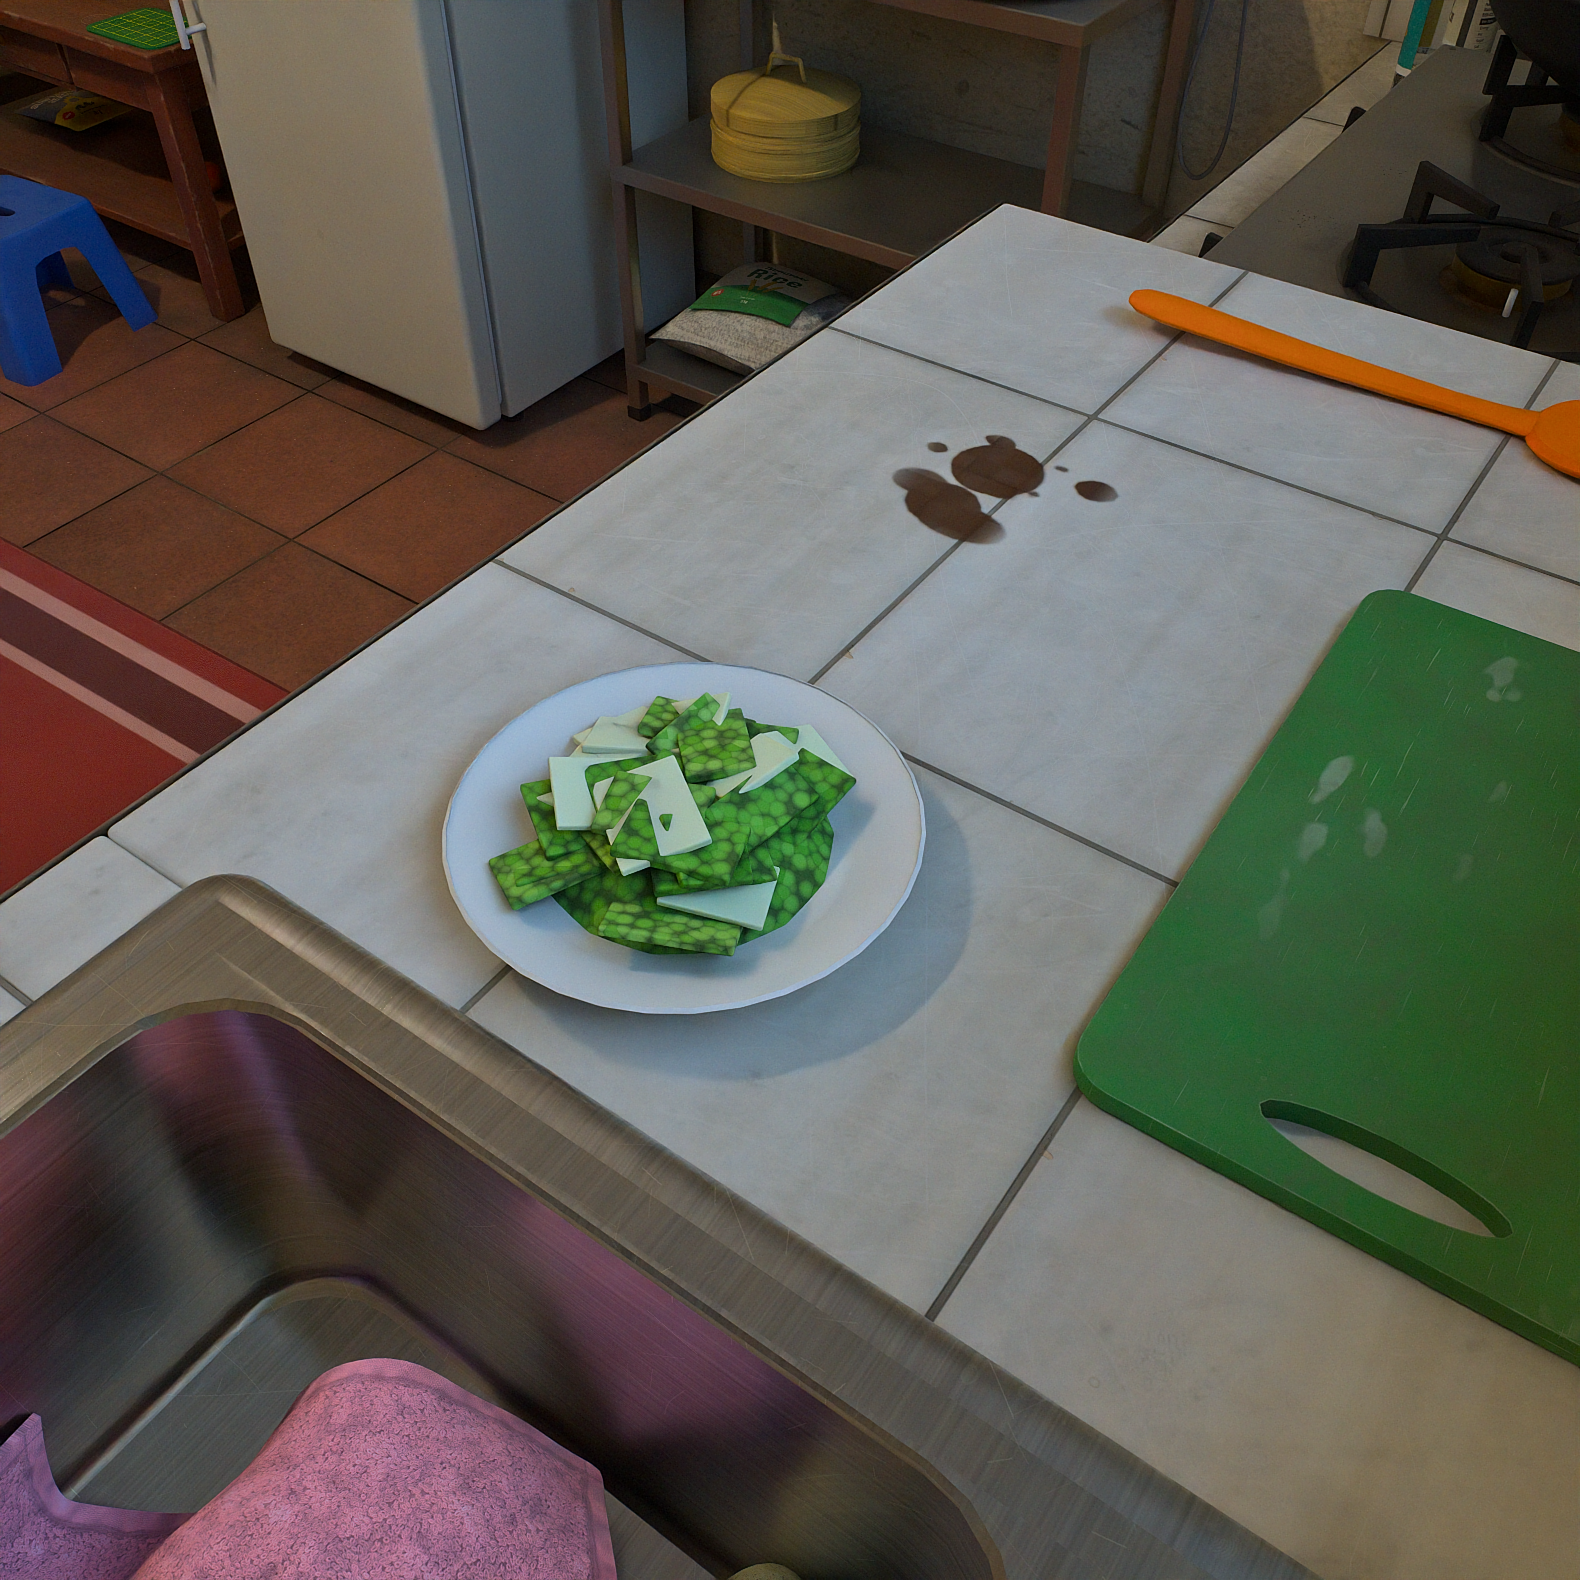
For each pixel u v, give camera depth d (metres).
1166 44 1.856
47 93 2.984
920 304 0.924
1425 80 1.330
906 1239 0.468
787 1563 0.522
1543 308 1.012
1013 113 2.032
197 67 2.328
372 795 0.610
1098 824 0.599
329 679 0.662
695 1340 0.463
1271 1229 0.471
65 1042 0.517
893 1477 0.430
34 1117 0.501
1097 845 0.591
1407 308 1.009
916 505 0.763
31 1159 0.507
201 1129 0.566
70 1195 0.528
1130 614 0.699
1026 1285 0.457
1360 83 1.595
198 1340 0.617
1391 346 0.888
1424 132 1.241
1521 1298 0.443
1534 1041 0.510
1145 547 0.738
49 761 1.759
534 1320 0.543
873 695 0.656
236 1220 0.604
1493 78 1.185
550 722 0.616
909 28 2.050
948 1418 0.425
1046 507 0.763
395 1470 0.493
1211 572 0.723
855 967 0.546
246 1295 0.631
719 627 0.690
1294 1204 0.471
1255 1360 0.440
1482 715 0.632
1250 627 0.692
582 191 2.187
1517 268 0.995
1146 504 0.765
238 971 0.540
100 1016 0.526
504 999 0.535
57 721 1.810
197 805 0.605
